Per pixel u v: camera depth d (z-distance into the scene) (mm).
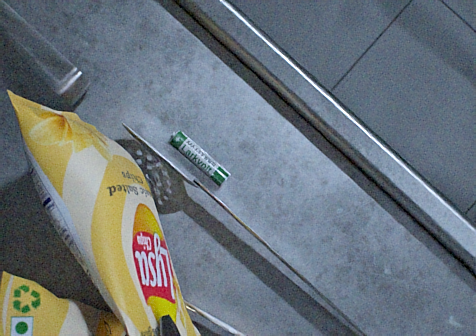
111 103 535
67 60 507
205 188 506
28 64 536
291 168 534
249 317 531
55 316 416
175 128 535
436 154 1396
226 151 534
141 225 440
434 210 518
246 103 535
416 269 532
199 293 531
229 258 532
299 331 531
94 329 433
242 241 532
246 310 531
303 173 534
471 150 1397
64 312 420
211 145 534
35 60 508
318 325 531
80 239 412
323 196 533
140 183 469
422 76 1401
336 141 521
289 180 534
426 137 1397
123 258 411
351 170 534
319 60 1401
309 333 530
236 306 531
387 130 1397
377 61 1401
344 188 534
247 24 521
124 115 535
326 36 1402
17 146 534
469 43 1403
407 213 534
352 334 531
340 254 532
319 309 531
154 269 445
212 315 515
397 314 531
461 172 1396
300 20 1403
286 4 1404
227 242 532
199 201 533
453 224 517
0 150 534
